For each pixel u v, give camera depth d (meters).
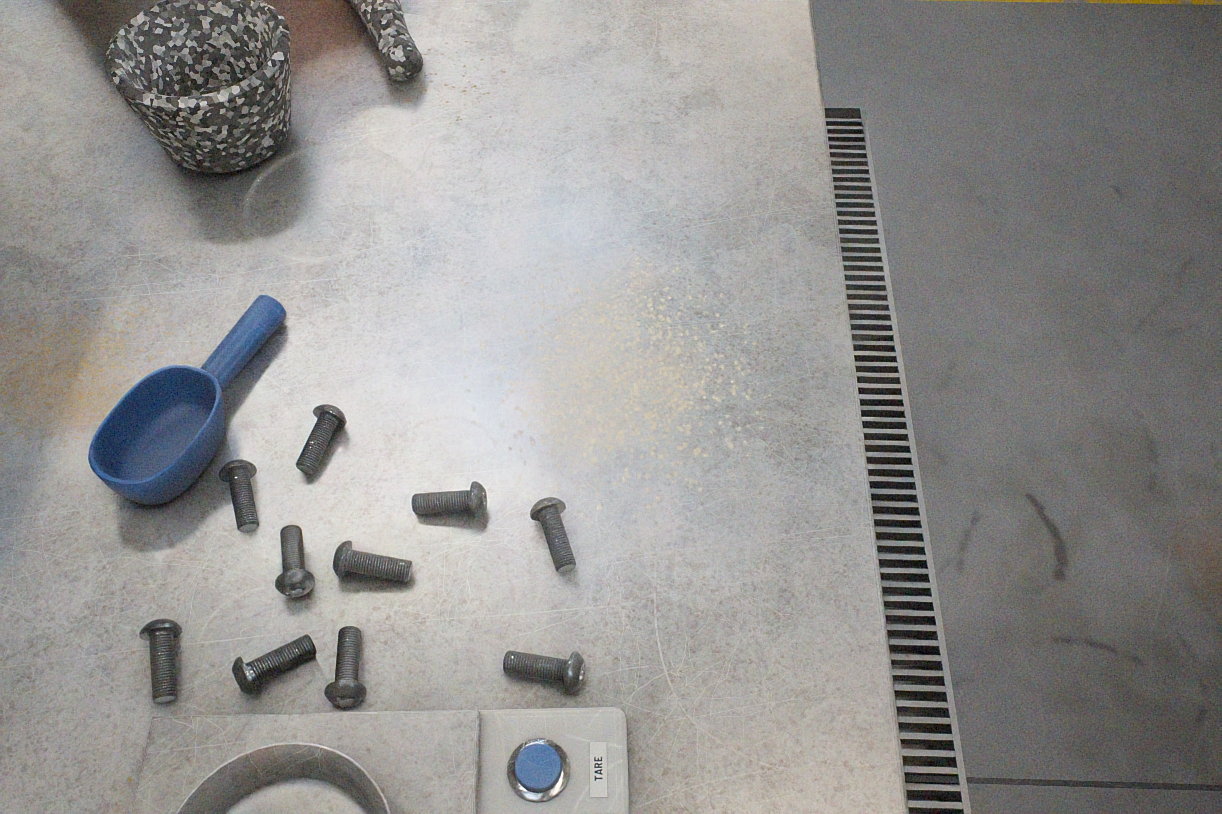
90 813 0.551
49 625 0.609
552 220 0.782
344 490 0.657
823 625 0.607
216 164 0.793
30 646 0.602
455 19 0.913
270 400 0.694
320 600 0.617
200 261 0.762
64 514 0.649
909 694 1.533
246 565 0.629
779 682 0.588
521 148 0.824
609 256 0.762
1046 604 1.594
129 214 0.787
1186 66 2.273
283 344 0.720
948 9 2.385
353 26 0.908
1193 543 1.649
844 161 2.122
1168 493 1.698
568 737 0.541
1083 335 1.874
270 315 0.709
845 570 0.625
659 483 0.659
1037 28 2.346
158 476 0.621
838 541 0.636
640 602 0.615
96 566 0.629
